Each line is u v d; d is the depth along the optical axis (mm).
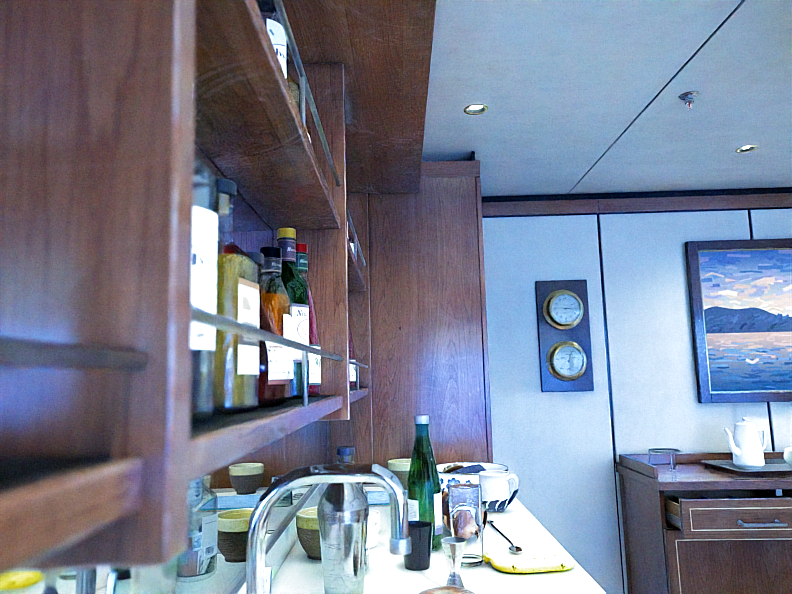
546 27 1566
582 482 2839
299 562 1301
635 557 2679
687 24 1575
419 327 2321
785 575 2350
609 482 2838
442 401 2287
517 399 2886
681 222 2986
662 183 2890
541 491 2835
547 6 1478
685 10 1515
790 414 2872
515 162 2545
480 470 1925
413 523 1283
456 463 1978
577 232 2983
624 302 2940
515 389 2892
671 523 2374
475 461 2260
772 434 2869
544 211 2980
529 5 1472
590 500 2829
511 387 2893
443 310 2329
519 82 1853
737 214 2989
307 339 1084
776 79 1891
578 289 2935
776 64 1799
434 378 2298
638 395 2886
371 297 2336
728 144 2418
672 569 2354
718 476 2474
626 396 2886
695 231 2980
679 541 2366
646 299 2941
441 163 2400
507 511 1731
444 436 2271
